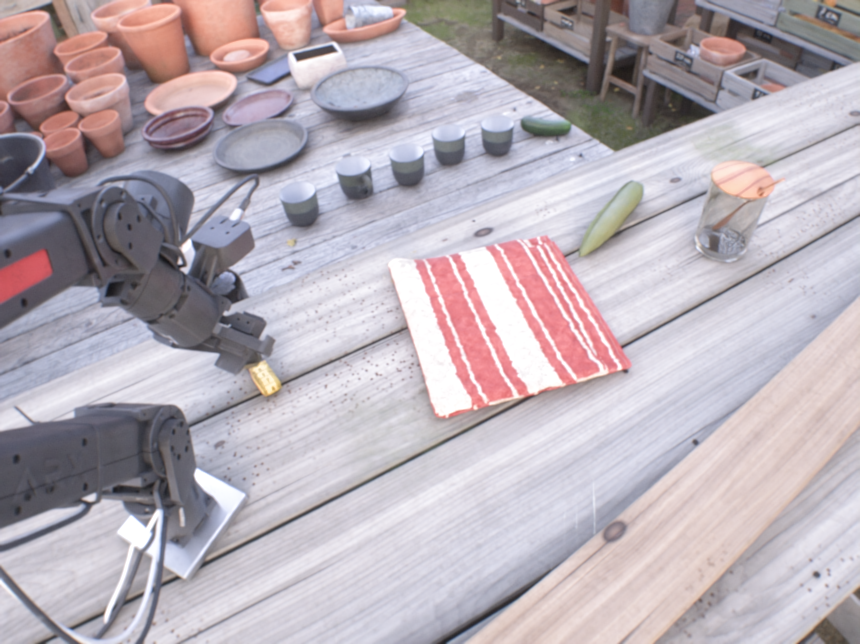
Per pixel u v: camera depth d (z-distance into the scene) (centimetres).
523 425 59.1
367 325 69.7
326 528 52.9
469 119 174.7
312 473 56.8
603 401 60.3
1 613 48.2
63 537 53.2
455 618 46.8
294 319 71.2
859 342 59.9
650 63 276.0
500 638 43.2
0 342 123.7
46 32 195.0
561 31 328.3
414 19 425.9
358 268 76.7
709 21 269.5
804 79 235.0
